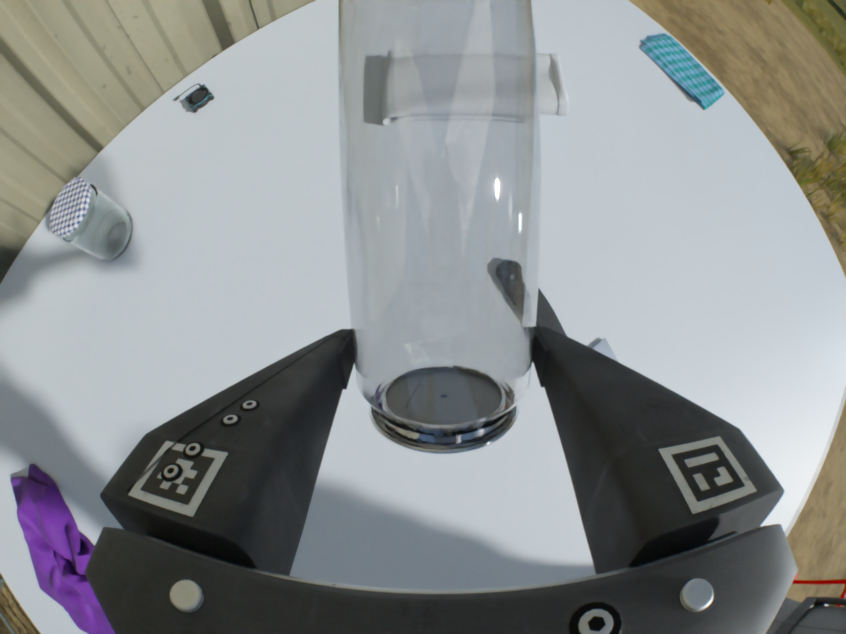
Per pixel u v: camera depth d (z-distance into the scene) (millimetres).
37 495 276
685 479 55
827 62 2741
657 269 435
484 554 355
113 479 56
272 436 76
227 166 419
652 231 446
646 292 427
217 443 71
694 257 445
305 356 118
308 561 339
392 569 345
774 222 484
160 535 54
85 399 346
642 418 75
